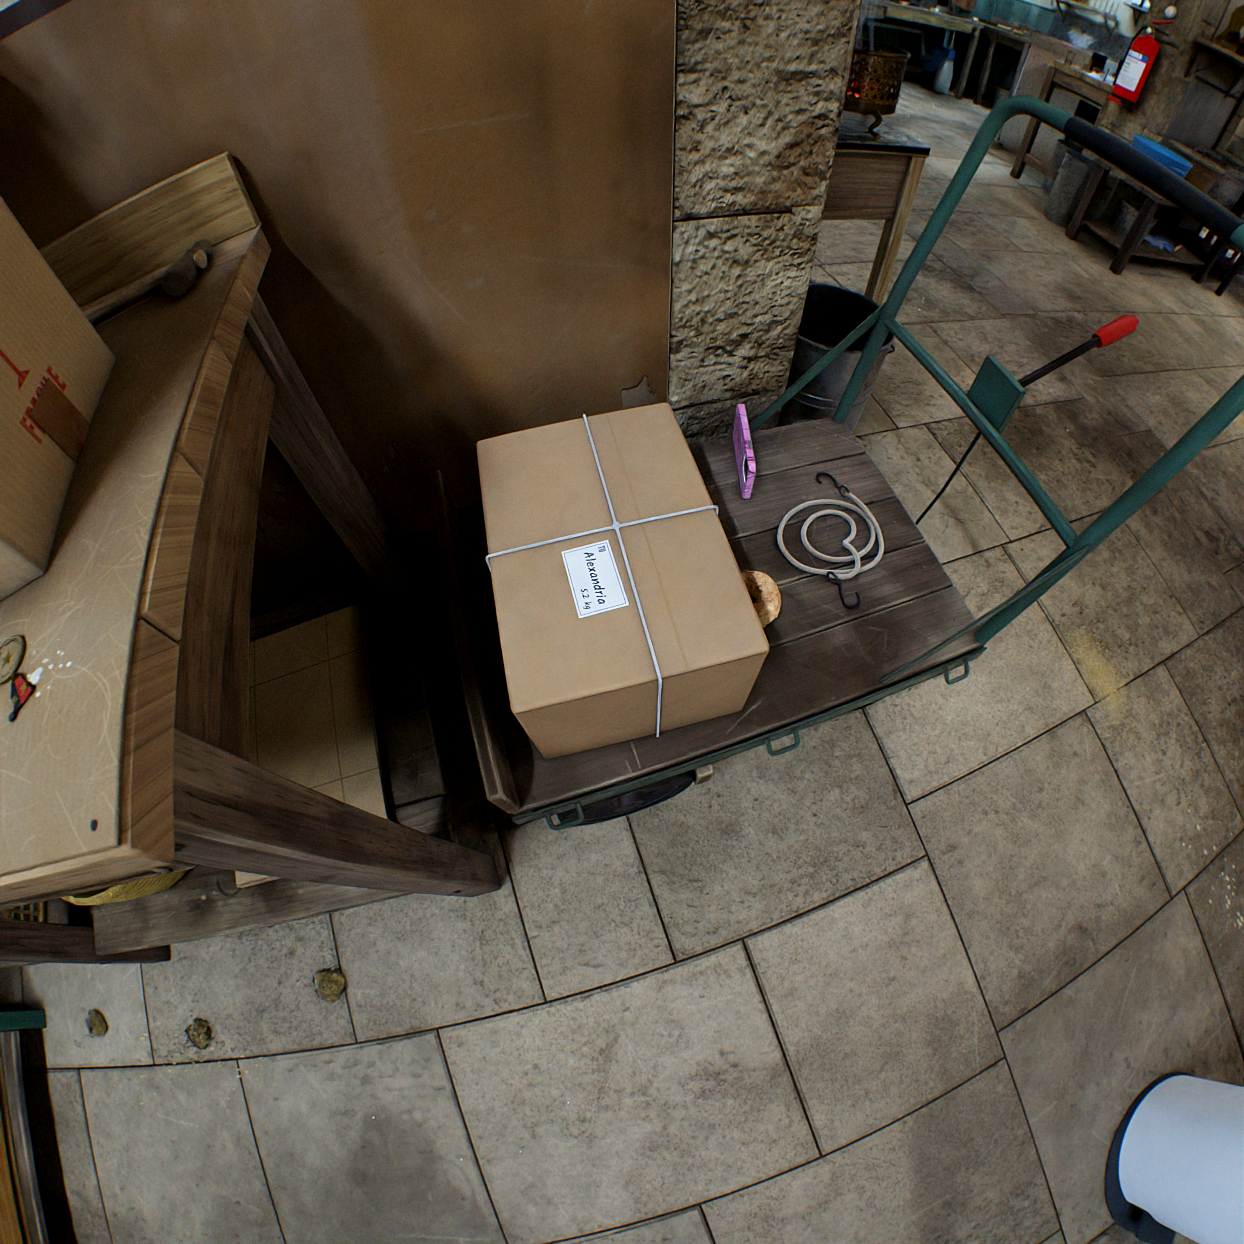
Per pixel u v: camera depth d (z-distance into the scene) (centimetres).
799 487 93.7
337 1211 65.7
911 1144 71.7
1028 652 114.7
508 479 69.2
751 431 99.0
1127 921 86.0
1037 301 189.0
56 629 22.8
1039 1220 60.7
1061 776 101.4
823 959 88.7
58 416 27.1
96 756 19.6
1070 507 134.9
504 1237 66.2
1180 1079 65.8
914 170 92.2
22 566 23.1
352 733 84.4
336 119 40.9
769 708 76.1
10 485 22.2
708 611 60.1
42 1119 63.7
